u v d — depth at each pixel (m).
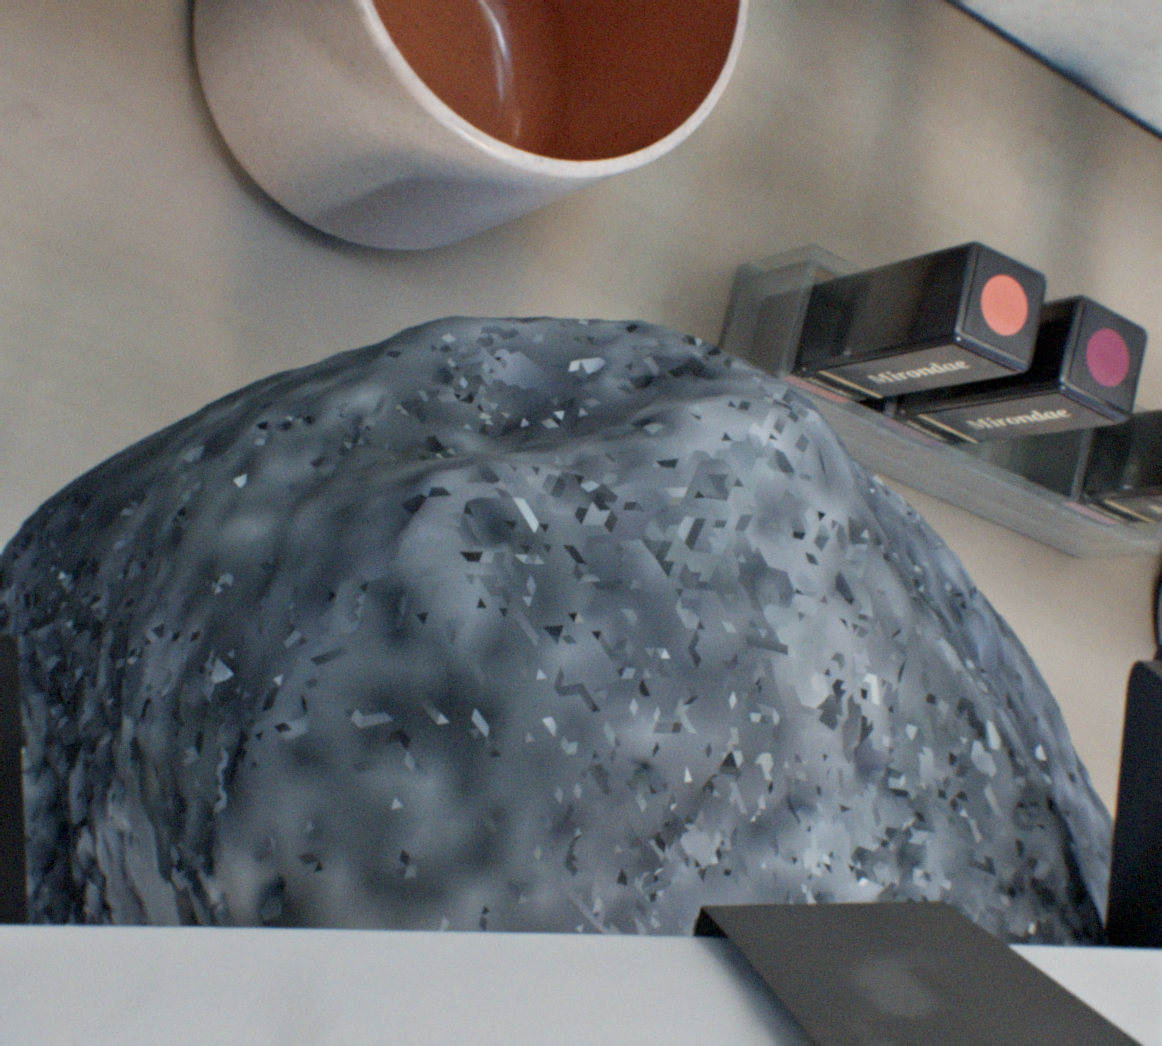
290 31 0.317
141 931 0.072
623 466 0.119
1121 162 0.491
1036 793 0.134
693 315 0.421
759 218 0.431
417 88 0.299
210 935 0.071
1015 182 0.472
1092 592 0.478
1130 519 0.451
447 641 0.110
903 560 0.141
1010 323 0.366
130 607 0.130
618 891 0.114
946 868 0.124
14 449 0.344
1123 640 0.482
